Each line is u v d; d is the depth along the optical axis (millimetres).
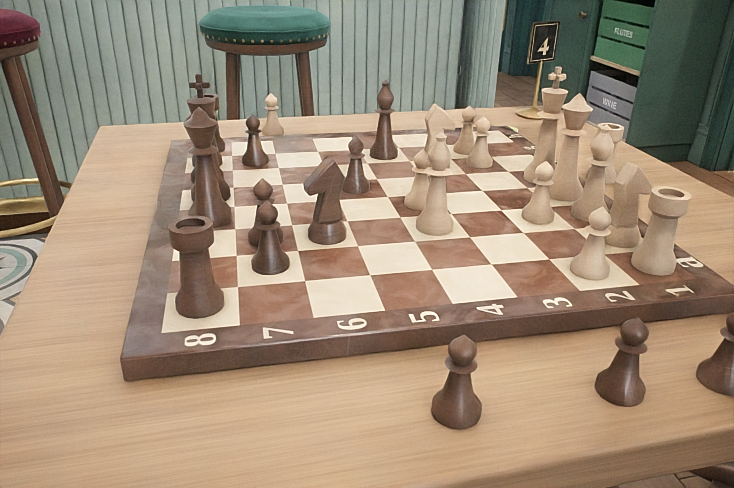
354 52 2084
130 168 613
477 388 329
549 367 346
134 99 1978
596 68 3106
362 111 2178
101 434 294
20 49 1444
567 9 3186
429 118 561
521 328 368
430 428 302
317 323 352
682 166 2880
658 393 328
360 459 283
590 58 3060
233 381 330
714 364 332
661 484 1210
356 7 2018
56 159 2000
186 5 1892
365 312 363
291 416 307
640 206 553
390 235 455
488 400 321
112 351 351
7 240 2120
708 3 2597
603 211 390
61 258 447
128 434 294
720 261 463
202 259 345
